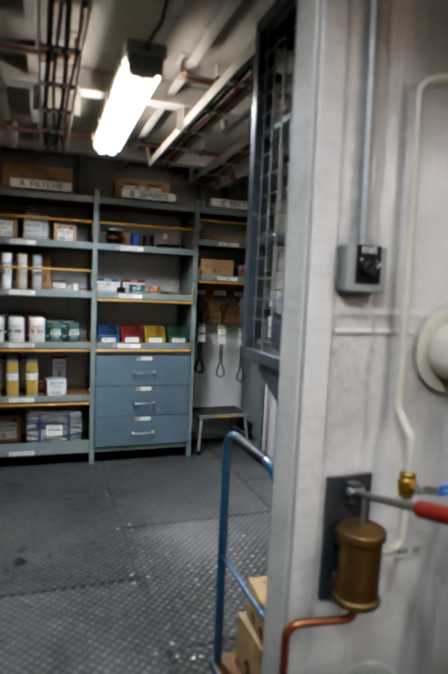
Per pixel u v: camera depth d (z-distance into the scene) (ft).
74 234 11.354
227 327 14.155
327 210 2.866
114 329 12.461
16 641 5.758
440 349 3.110
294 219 3.005
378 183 2.995
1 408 12.323
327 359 2.966
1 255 11.469
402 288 3.132
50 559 7.603
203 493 10.447
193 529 8.837
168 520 9.140
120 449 12.061
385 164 2.999
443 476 3.415
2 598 6.558
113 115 7.283
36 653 5.585
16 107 8.963
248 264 4.131
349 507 3.134
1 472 10.999
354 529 2.949
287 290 3.084
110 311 13.002
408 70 2.990
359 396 3.104
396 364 3.176
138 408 12.050
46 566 7.402
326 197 2.855
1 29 6.112
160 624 6.234
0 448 11.116
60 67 7.152
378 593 3.038
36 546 7.961
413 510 2.519
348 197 2.934
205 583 7.191
